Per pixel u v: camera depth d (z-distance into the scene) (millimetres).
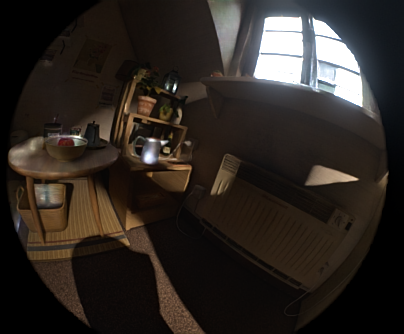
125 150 685
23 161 178
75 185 813
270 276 525
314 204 360
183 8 467
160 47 873
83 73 856
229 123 756
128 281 393
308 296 326
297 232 394
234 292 465
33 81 418
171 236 774
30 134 620
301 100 379
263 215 502
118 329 164
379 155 188
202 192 855
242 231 562
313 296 287
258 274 576
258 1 449
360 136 265
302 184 490
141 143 1529
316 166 444
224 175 637
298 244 382
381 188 173
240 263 664
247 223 549
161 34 748
